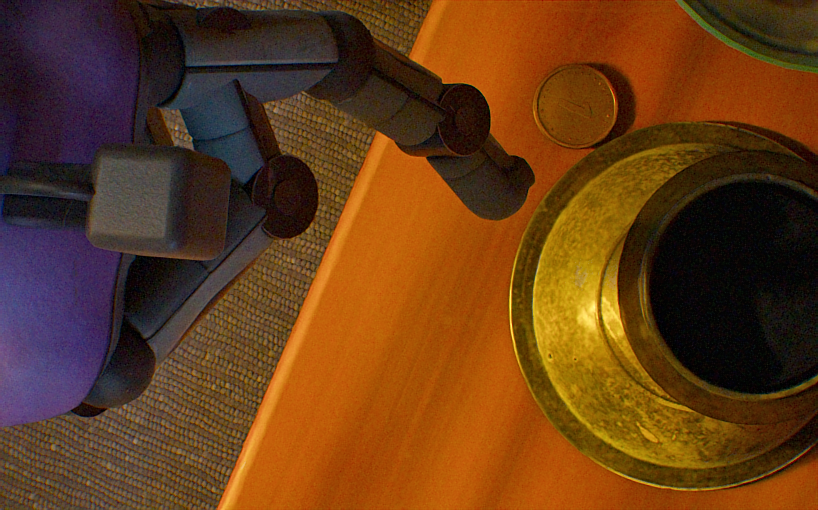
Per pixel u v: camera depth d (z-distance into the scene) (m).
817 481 0.670
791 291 0.577
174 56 0.462
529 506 0.670
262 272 1.434
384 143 0.676
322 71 0.487
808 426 0.668
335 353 0.672
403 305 0.673
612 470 0.668
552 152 0.675
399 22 1.443
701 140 0.672
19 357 0.441
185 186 0.387
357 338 0.672
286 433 0.671
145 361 0.460
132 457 1.427
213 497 1.426
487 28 0.677
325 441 0.670
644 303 0.548
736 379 0.575
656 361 0.551
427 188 0.675
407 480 0.670
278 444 0.670
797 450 0.668
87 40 0.445
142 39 0.455
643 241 0.552
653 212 0.553
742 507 0.670
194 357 1.431
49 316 0.440
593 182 0.670
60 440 1.427
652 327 0.547
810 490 0.670
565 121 0.674
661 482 0.667
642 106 0.676
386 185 0.675
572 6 0.678
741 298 0.577
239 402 1.429
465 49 0.677
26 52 0.441
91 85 0.443
